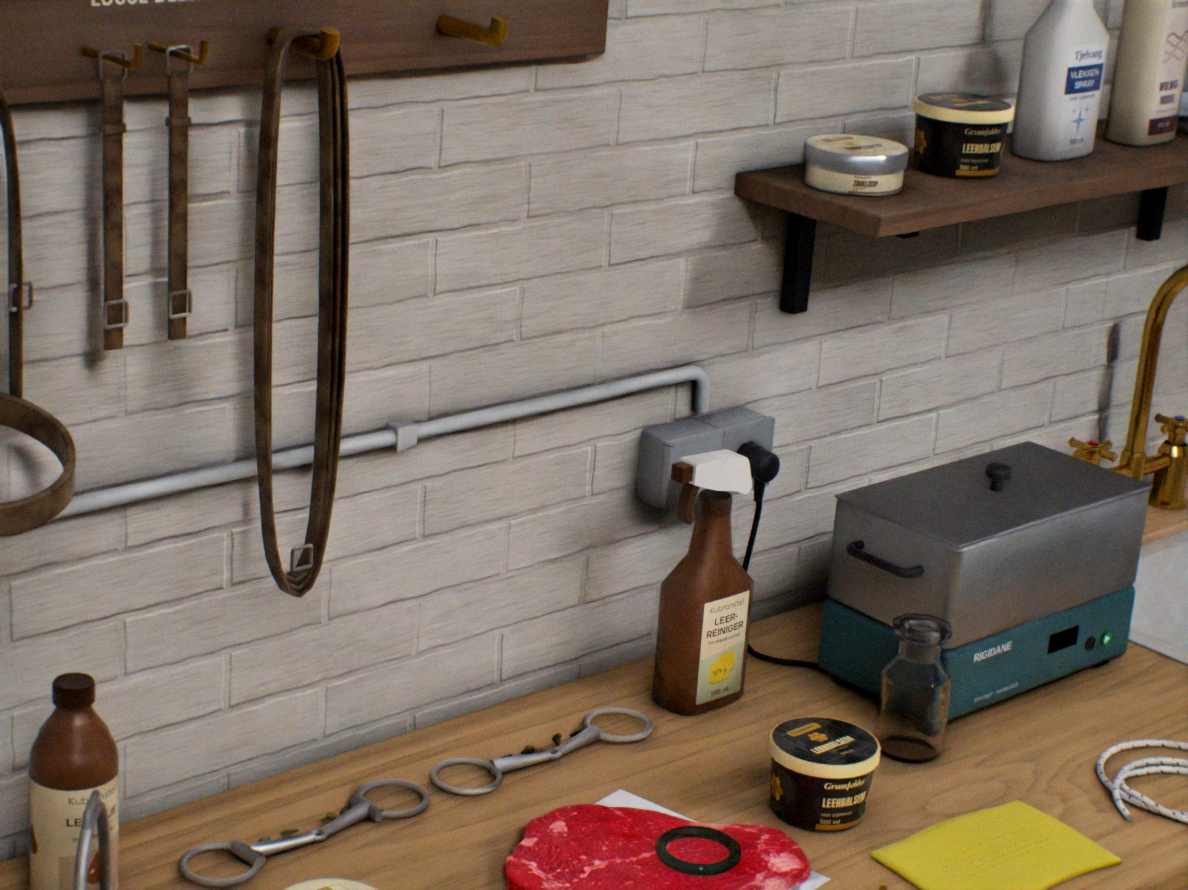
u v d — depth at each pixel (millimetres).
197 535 2108
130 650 2096
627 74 2296
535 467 2368
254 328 2005
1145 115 2674
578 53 2217
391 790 2222
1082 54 2554
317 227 2098
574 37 2208
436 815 2182
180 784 2179
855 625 2458
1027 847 2191
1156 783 2342
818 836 2192
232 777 2219
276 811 2169
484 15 2128
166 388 2039
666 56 2324
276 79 1932
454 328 2241
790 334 2571
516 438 2338
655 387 2427
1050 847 2193
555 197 2279
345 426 2186
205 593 2133
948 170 2473
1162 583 2969
